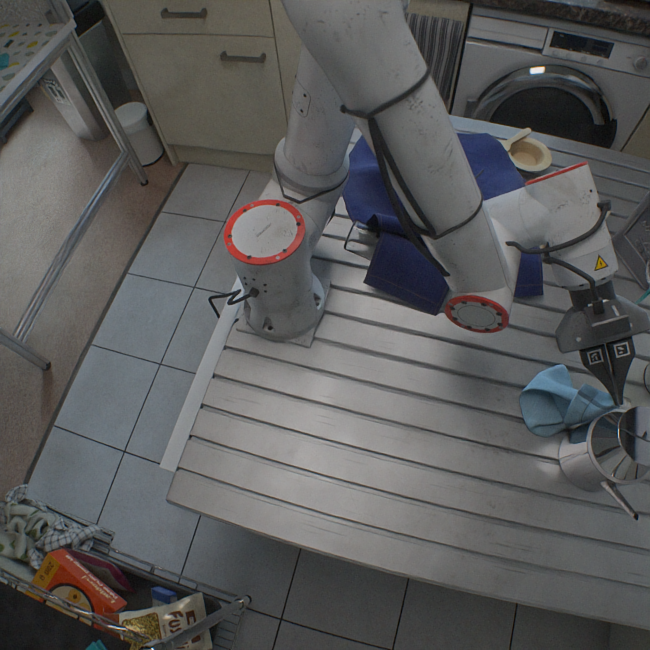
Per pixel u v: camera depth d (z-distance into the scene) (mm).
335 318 801
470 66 1250
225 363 772
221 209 1901
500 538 622
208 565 1276
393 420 714
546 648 1119
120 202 1962
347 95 336
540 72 1158
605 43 1071
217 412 746
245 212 635
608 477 558
